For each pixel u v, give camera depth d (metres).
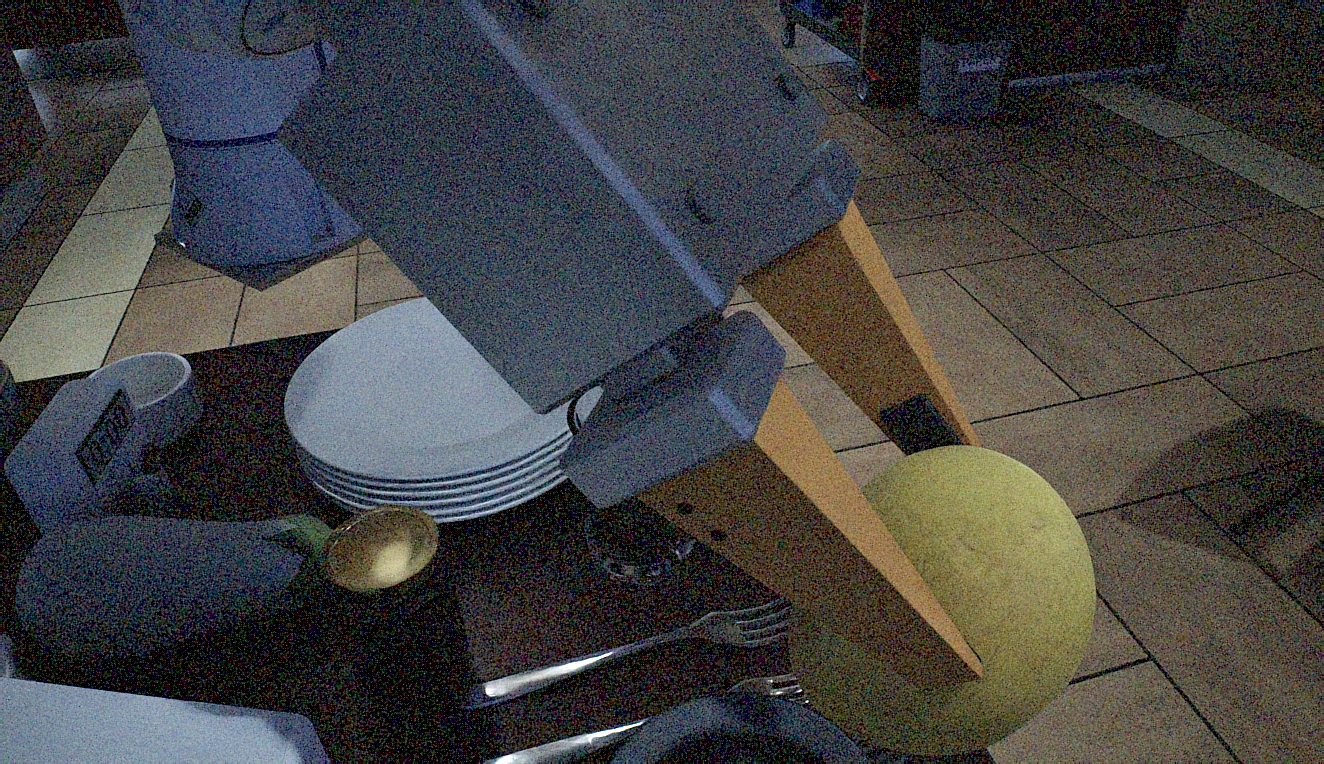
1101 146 3.095
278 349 0.724
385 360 0.629
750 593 0.502
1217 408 1.888
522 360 0.152
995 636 0.178
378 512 0.444
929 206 2.737
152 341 2.246
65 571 0.430
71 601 0.426
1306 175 2.857
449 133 0.131
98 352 2.213
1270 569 1.520
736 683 0.454
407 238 0.145
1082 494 1.690
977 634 0.179
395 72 0.128
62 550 0.436
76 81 4.207
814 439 0.156
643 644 0.463
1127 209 2.683
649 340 0.141
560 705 0.447
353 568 0.415
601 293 0.139
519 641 0.480
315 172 0.143
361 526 0.437
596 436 0.147
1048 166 2.963
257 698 0.454
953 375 2.017
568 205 0.132
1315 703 1.303
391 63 0.127
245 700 0.453
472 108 0.127
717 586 0.507
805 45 4.210
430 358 0.631
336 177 0.143
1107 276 2.358
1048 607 0.178
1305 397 1.907
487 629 0.487
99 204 2.975
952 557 0.179
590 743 0.422
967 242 2.538
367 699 0.452
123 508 0.514
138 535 0.452
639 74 0.143
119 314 2.364
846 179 0.201
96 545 0.440
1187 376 1.988
